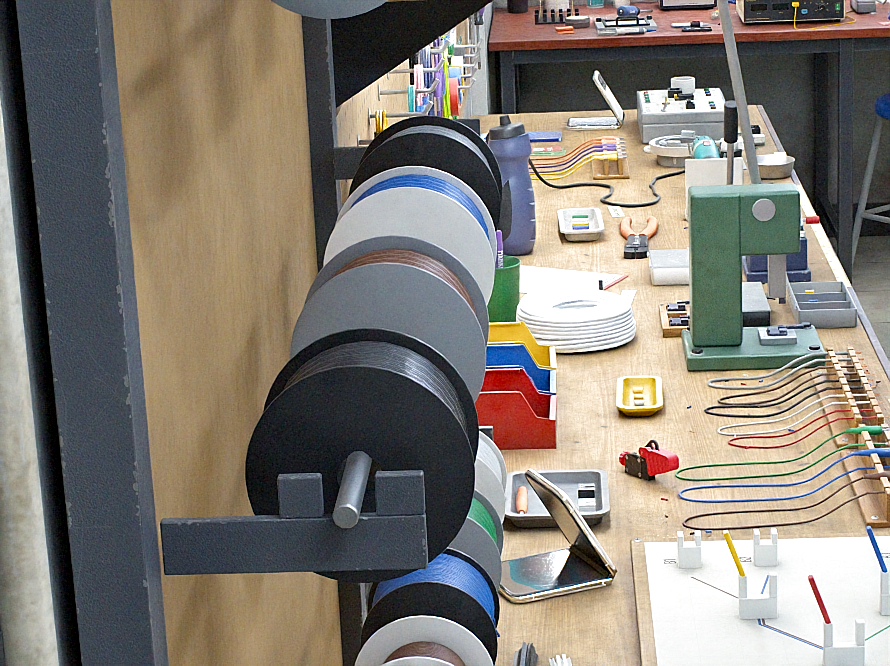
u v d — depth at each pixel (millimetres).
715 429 2820
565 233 3776
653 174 4275
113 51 854
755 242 3044
